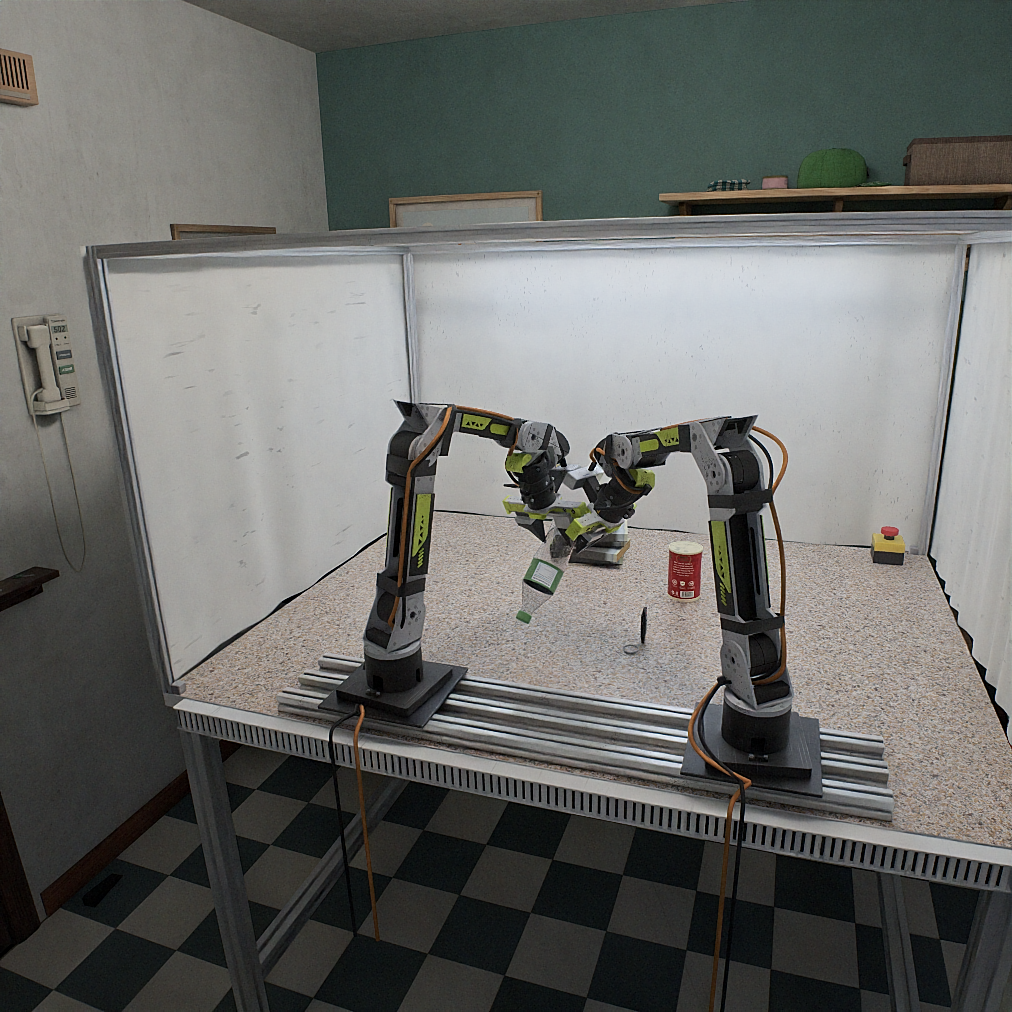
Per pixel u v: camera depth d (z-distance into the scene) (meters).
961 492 1.596
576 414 2.091
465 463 2.249
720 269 1.864
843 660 1.403
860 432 1.871
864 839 0.969
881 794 1.005
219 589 1.508
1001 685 1.235
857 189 2.172
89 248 1.128
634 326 1.980
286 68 2.673
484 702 1.247
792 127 2.395
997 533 1.320
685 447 1.112
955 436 1.718
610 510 1.347
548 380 2.096
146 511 1.263
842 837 0.975
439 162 2.795
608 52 2.504
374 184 2.899
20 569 1.857
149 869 2.148
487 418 1.283
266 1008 1.616
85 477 2.024
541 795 1.110
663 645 1.479
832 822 1.002
